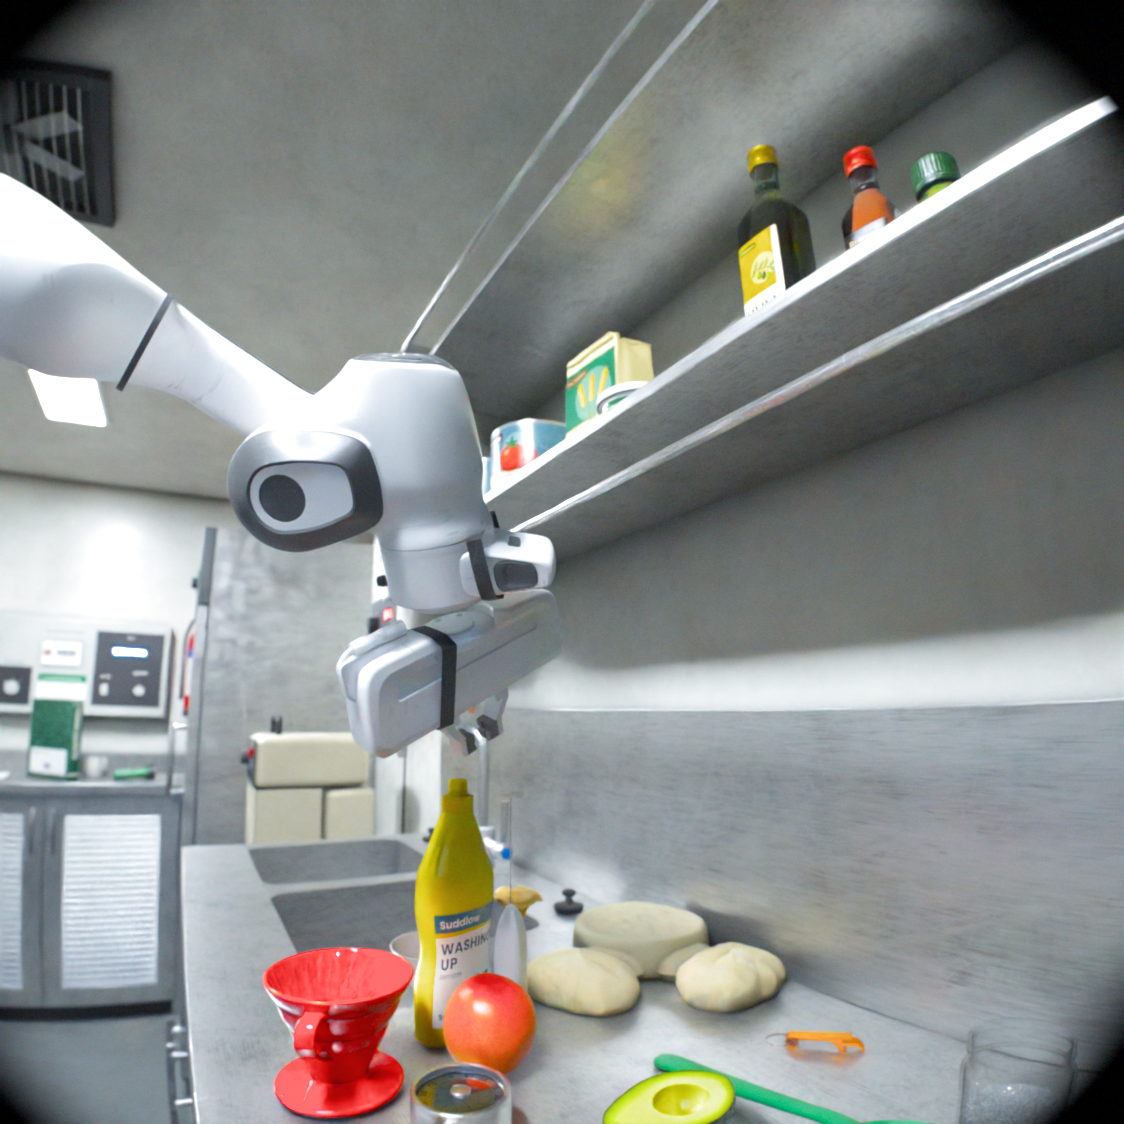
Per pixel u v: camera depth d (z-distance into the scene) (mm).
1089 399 484
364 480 425
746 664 798
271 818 1622
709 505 882
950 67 565
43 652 2510
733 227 831
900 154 651
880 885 597
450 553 453
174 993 2261
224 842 1923
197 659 1980
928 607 601
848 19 530
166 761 2748
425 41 902
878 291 418
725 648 832
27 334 385
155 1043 2025
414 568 455
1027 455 528
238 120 1025
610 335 856
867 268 395
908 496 629
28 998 2009
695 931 725
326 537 440
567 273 933
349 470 418
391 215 1280
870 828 615
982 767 528
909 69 576
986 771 524
